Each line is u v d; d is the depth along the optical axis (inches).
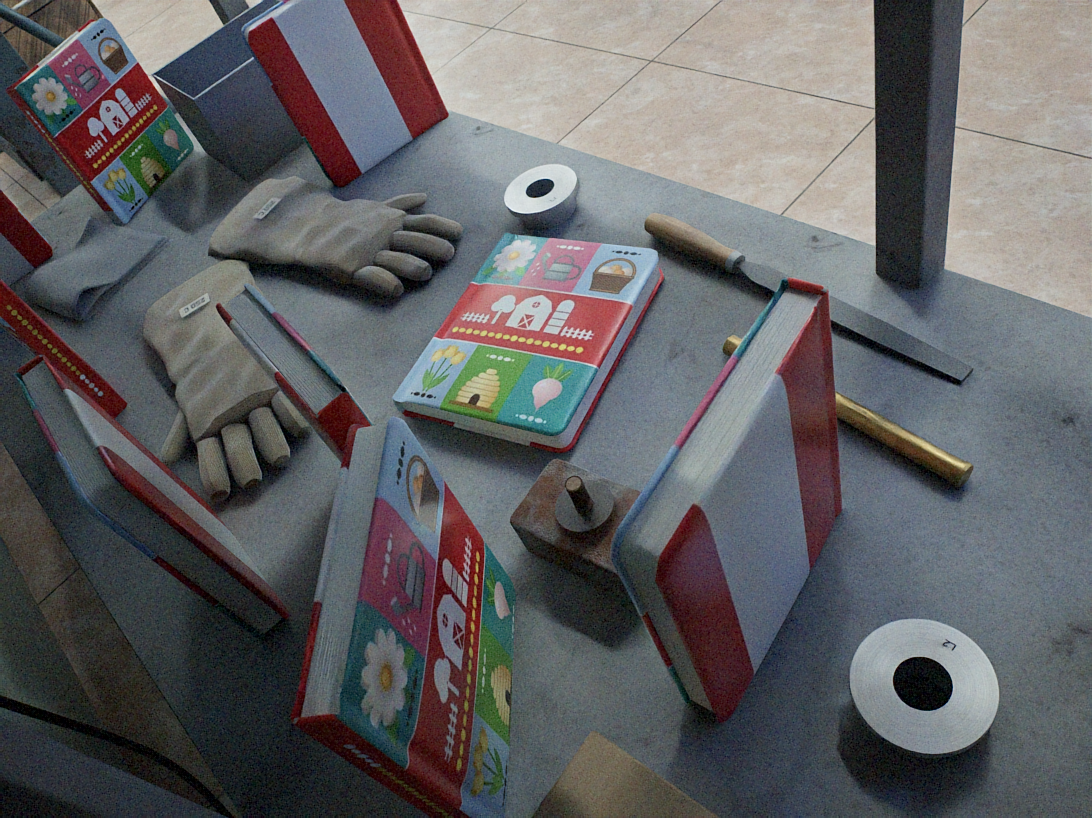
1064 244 34.41
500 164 36.32
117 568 28.34
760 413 14.59
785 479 16.64
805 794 17.87
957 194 37.95
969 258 35.48
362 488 16.42
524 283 29.09
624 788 16.82
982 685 17.10
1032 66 41.77
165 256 40.33
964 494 20.90
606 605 22.05
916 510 21.04
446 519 18.82
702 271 28.56
